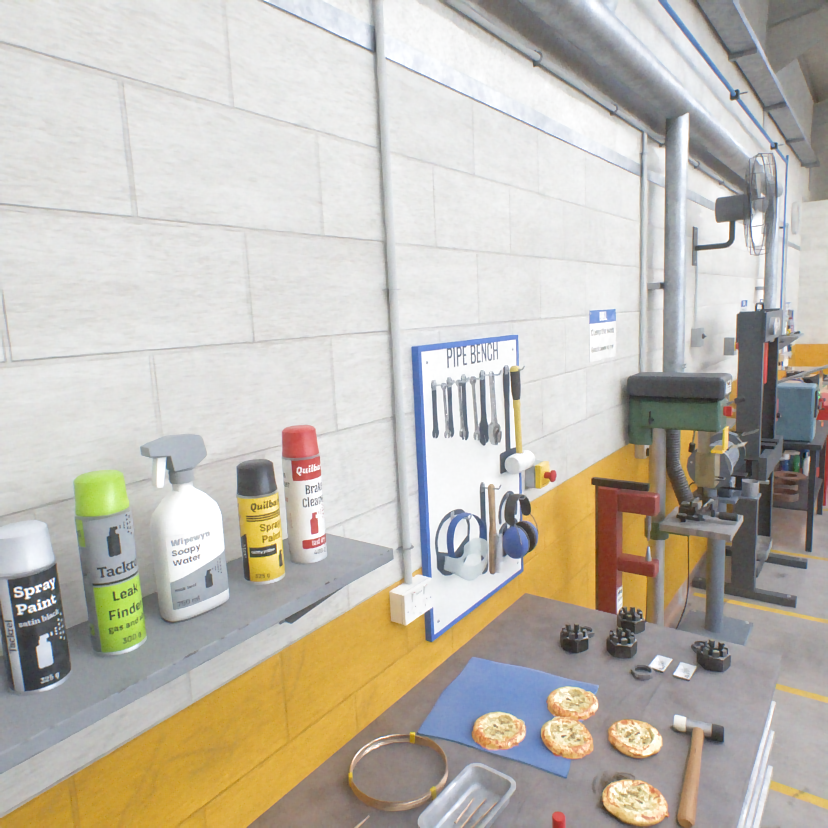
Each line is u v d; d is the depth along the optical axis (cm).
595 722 144.4
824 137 847.7
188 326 103.7
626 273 277.0
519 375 186.6
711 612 347.6
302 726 130.1
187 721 107.6
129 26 93.1
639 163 283.2
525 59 191.9
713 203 403.6
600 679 160.9
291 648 126.4
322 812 122.0
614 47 207.9
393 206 144.8
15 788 86.1
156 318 99.1
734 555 393.3
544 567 223.4
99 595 80.9
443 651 172.4
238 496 101.0
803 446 447.9
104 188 91.4
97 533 79.7
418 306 154.6
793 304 792.5
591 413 252.1
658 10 293.3
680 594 390.4
